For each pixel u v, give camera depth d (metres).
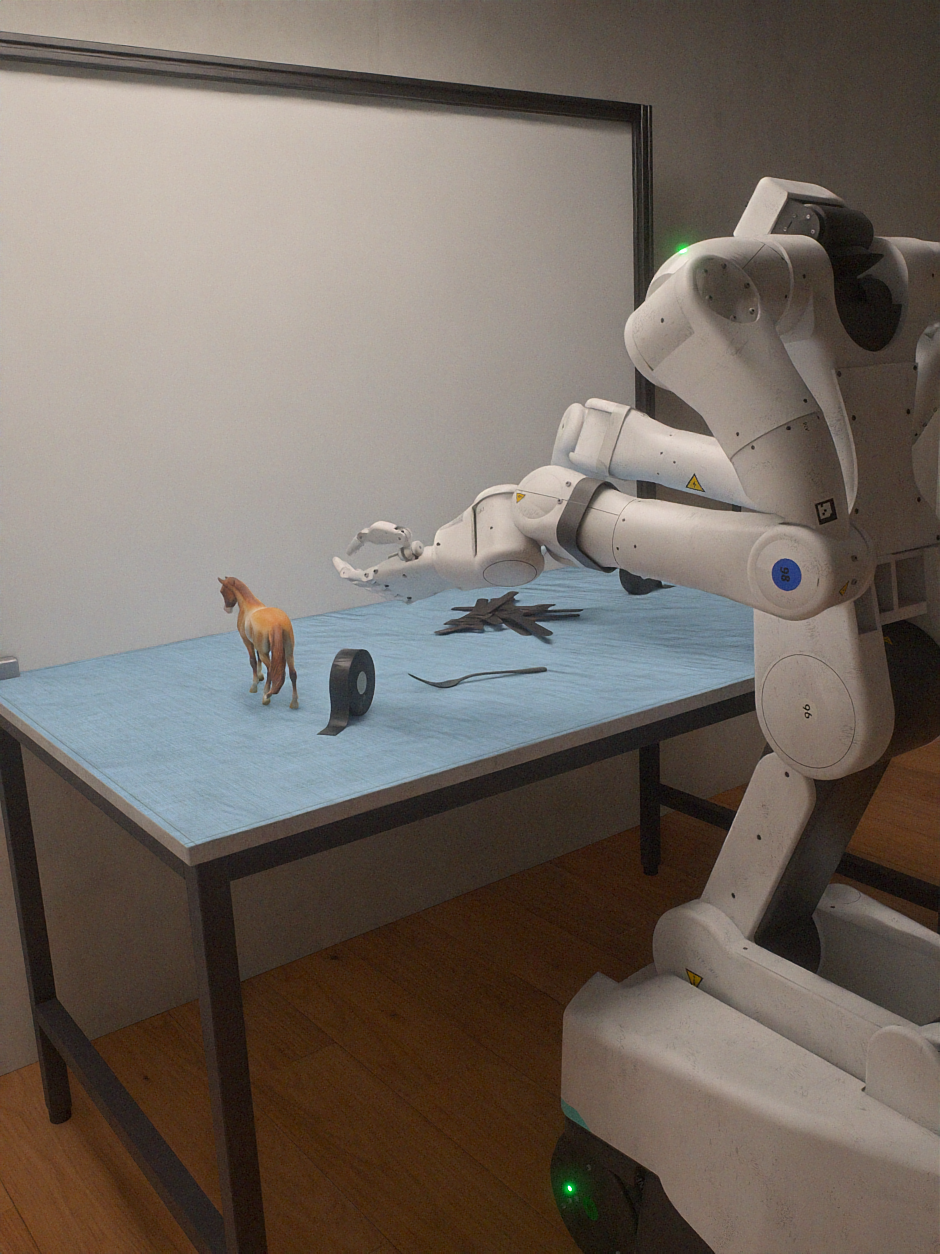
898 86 3.061
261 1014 2.134
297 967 2.292
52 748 1.414
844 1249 1.185
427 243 2.049
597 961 2.263
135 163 1.727
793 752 1.282
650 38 2.513
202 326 1.828
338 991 2.199
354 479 2.036
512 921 2.435
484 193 2.103
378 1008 2.136
